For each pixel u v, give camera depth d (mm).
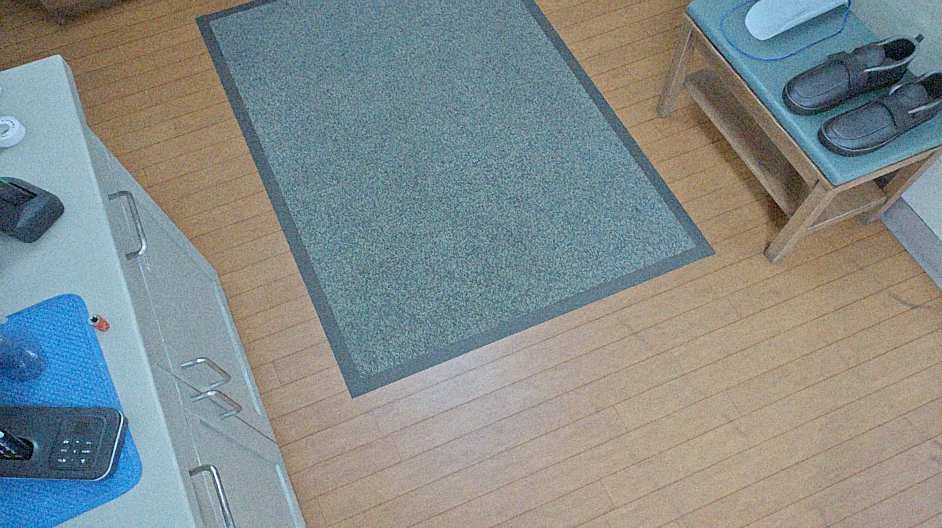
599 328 1861
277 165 2115
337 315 1894
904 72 1624
